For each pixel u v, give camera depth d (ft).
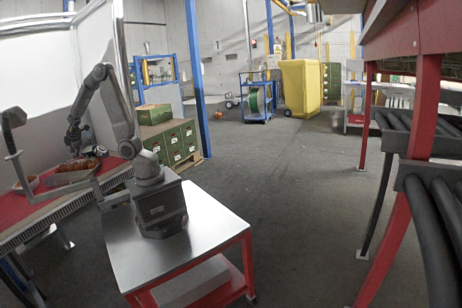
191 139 9.418
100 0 2.770
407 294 2.864
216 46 29.920
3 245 1.494
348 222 5.217
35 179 2.675
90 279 3.913
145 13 28.518
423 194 1.103
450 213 0.916
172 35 32.852
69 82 3.788
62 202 2.377
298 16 23.570
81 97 2.199
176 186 2.627
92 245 5.005
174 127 8.378
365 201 5.910
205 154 10.163
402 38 1.777
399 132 2.050
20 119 1.594
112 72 2.194
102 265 4.367
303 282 3.789
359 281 3.509
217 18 28.389
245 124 15.274
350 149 9.647
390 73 6.131
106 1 2.867
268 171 8.460
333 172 7.826
